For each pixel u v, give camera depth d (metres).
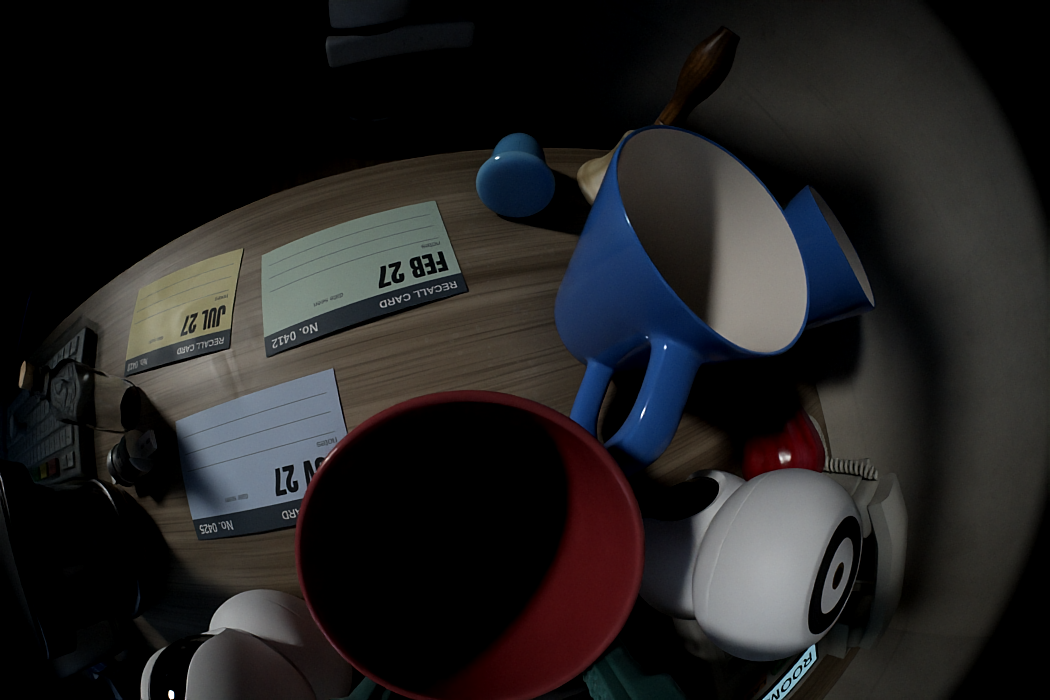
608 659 0.053
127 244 0.756
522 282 0.187
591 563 0.082
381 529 0.115
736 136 0.226
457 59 0.768
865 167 0.112
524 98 0.626
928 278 0.088
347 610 0.057
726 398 0.192
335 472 0.060
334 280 0.164
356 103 0.294
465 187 0.201
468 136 0.400
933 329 0.091
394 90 0.294
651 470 0.169
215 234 0.159
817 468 0.123
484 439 0.155
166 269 0.143
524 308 0.182
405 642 0.063
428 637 0.071
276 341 0.150
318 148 0.354
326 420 0.145
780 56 0.126
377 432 0.065
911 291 0.107
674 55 0.235
